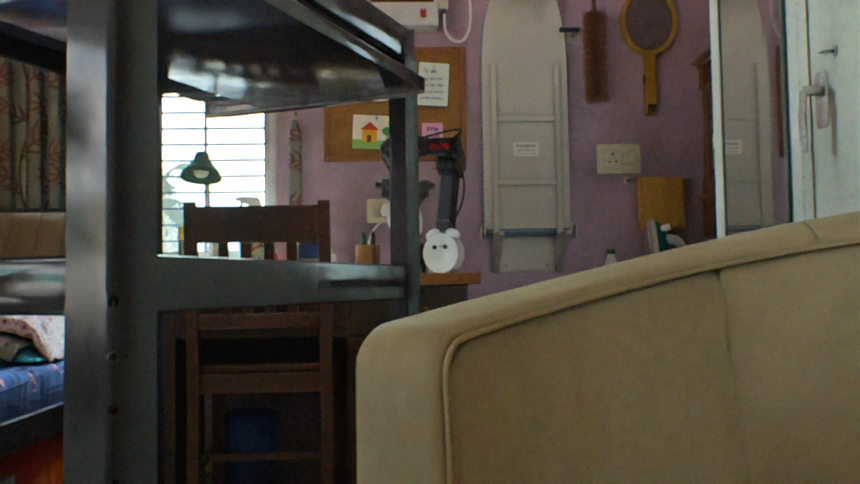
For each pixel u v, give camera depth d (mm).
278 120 2953
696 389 717
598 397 667
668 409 701
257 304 887
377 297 1163
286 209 2156
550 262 2963
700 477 700
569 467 638
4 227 2562
